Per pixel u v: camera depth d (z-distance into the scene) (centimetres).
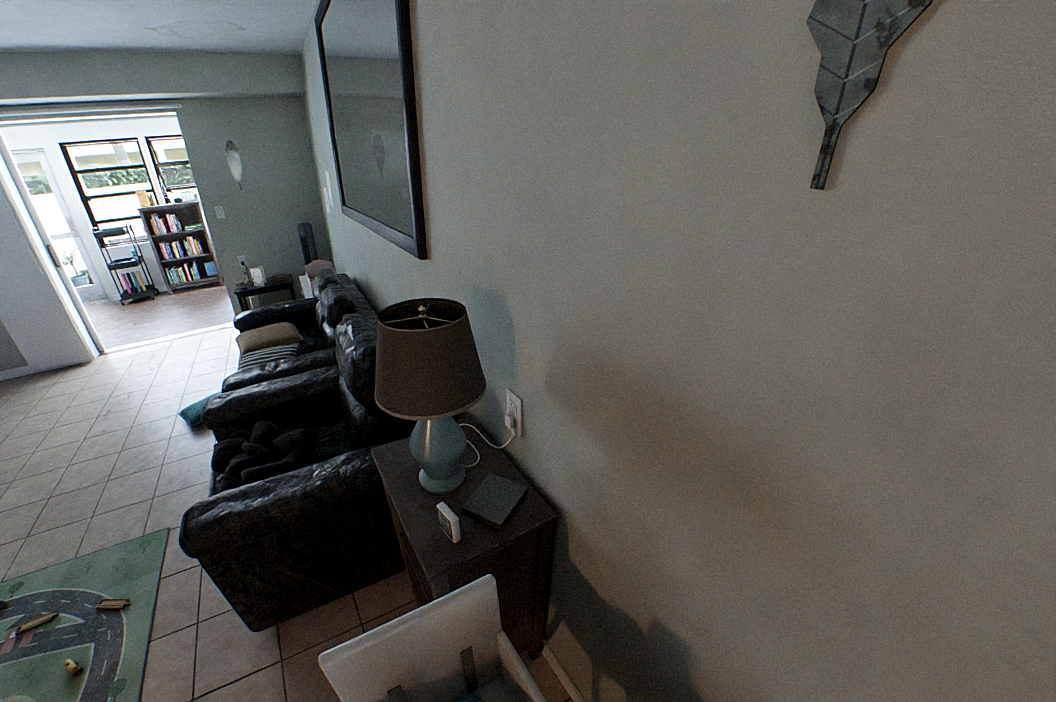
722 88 37.6
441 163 103.2
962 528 29.2
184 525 107.4
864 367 33.5
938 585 31.4
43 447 221.9
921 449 30.8
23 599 136.3
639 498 67.9
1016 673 27.2
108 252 471.6
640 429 63.5
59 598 138.4
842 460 37.1
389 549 145.2
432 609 63.9
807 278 36.1
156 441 232.1
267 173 351.0
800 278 36.7
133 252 473.8
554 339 78.6
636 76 45.9
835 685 42.3
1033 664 26.2
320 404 182.6
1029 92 20.4
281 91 302.7
